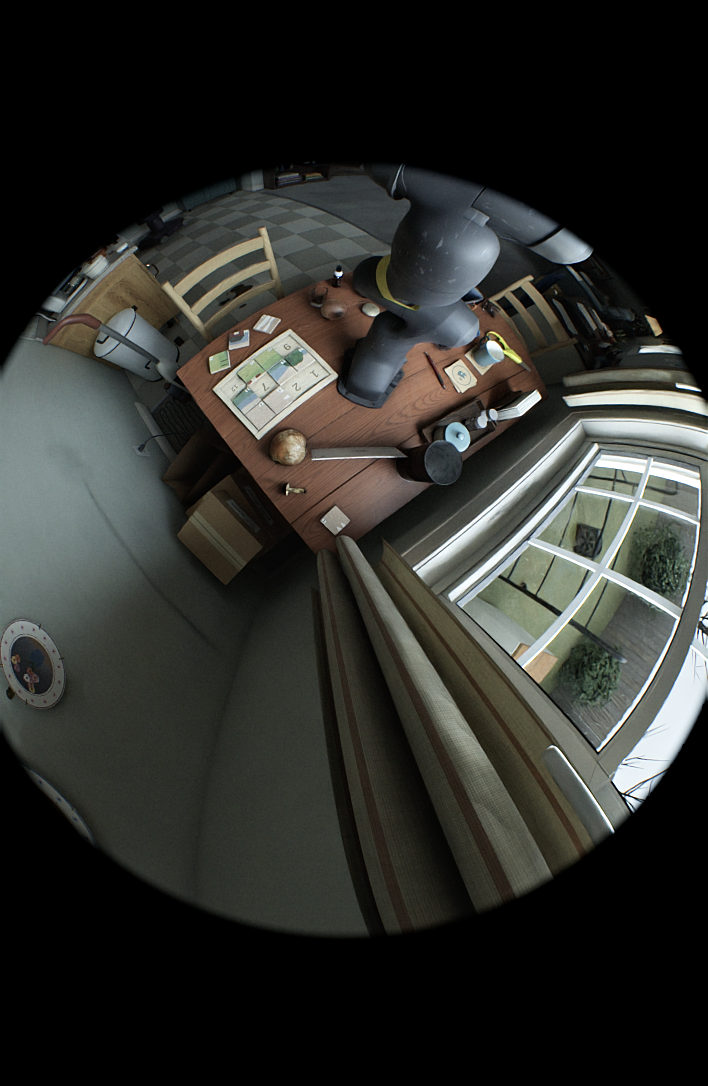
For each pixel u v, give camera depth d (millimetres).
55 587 256
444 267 99
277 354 528
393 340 377
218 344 496
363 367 507
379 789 94
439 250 76
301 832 165
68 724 129
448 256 80
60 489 339
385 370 506
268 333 510
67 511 356
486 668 190
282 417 592
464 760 86
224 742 413
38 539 233
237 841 155
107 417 651
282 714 414
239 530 798
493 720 162
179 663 517
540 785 78
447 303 188
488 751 134
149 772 217
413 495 715
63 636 230
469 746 97
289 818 193
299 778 260
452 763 86
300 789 240
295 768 281
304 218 582
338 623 271
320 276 930
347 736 139
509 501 541
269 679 551
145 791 171
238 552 819
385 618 231
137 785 168
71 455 401
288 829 174
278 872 95
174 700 420
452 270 100
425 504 845
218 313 532
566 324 510
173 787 232
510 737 136
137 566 569
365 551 848
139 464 808
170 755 295
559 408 703
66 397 360
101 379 628
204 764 347
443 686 155
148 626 494
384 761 115
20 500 176
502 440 856
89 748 138
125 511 617
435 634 301
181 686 471
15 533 155
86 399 500
